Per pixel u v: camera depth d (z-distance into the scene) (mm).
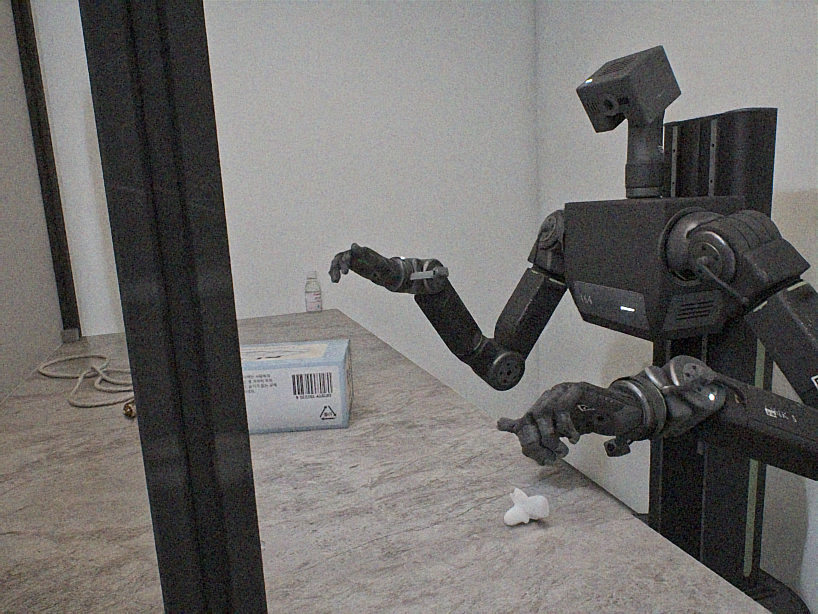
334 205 2008
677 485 1167
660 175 986
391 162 2048
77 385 940
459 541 472
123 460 659
